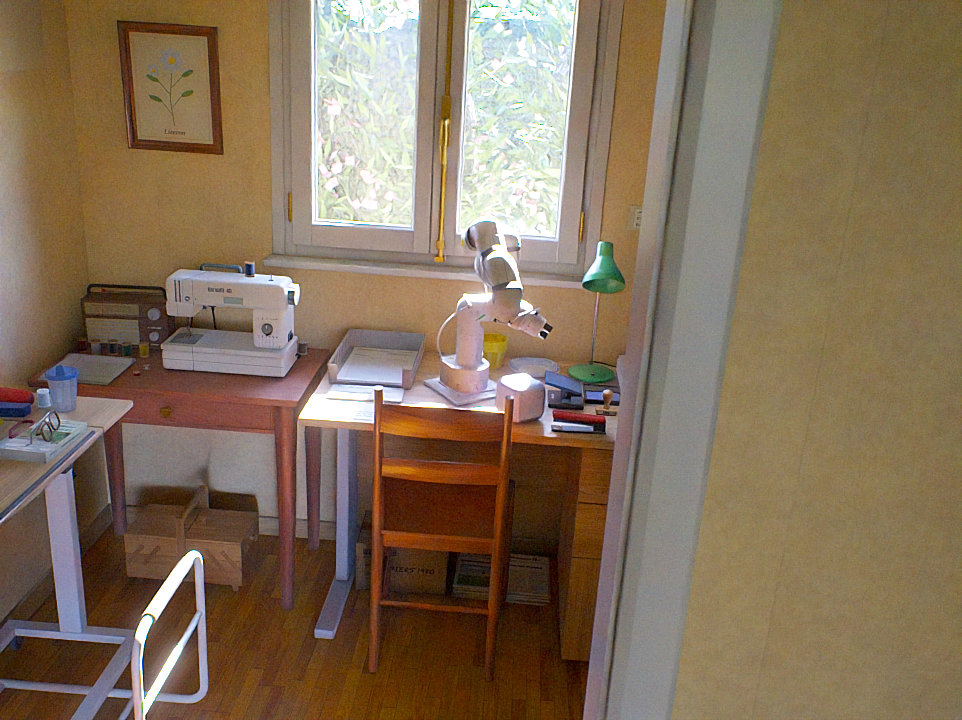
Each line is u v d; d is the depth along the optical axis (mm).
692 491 719
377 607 2686
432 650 2850
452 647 2869
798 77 626
